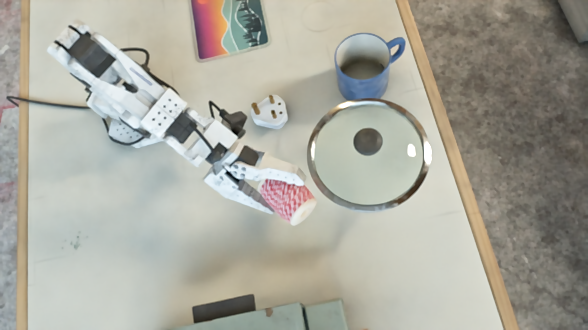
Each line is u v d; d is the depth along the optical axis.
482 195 1.531
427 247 0.671
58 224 0.759
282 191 0.598
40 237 0.755
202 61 0.821
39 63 0.871
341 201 0.617
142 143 0.773
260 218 0.717
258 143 0.758
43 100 0.842
